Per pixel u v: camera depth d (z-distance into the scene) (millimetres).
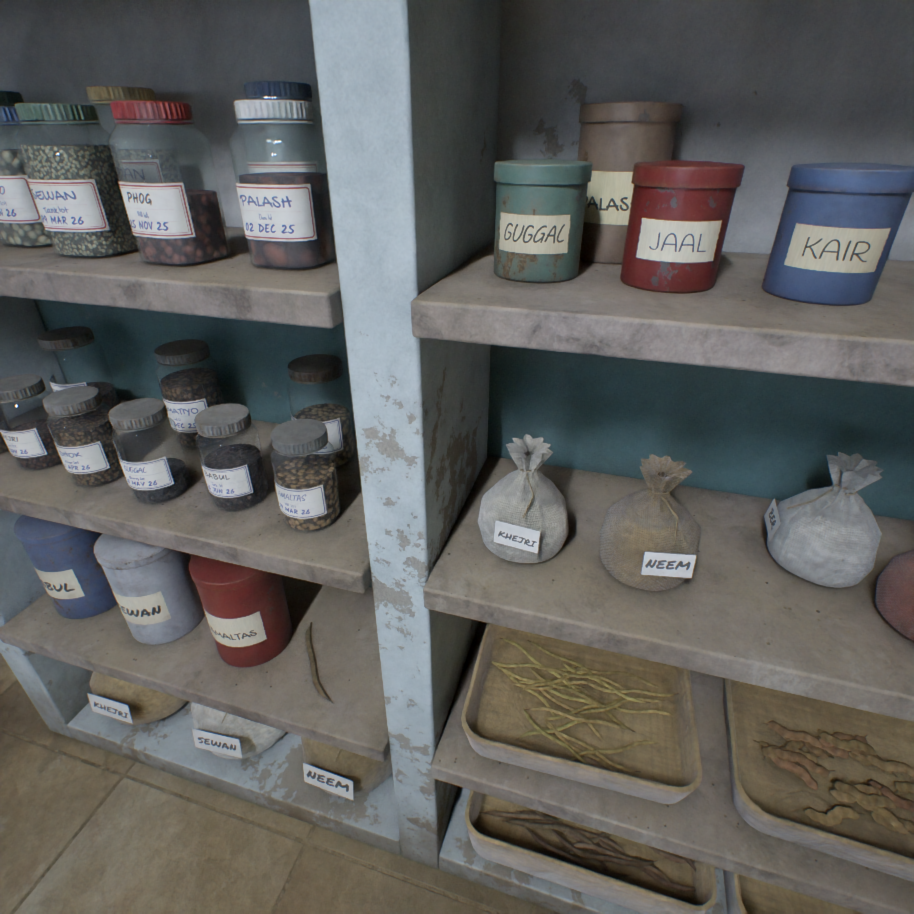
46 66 822
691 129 630
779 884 735
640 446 841
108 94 691
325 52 421
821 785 814
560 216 501
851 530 616
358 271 502
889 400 708
